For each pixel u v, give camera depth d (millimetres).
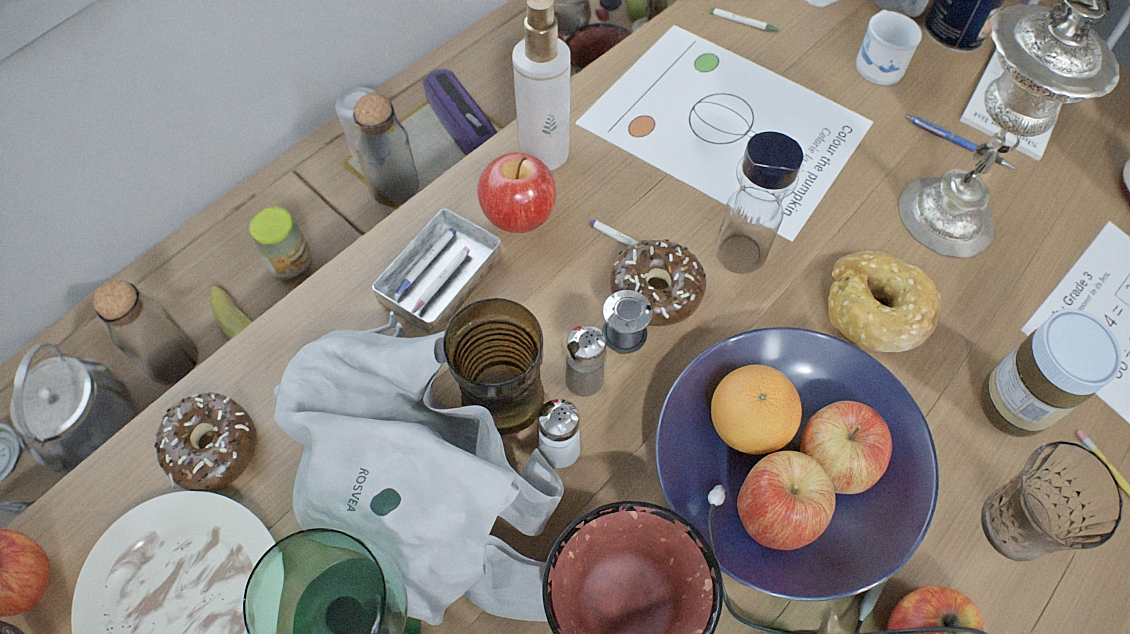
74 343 1060
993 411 668
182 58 1012
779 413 609
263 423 686
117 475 657
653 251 741
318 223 1171
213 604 596
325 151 1247
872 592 603
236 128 1165
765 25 958
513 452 675
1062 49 576
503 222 758
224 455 638
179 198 1160
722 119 880
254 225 1035
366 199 1195
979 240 790
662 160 847
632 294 686
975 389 707
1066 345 587
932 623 538
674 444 639
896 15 892
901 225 806
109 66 932
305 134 1289
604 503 652
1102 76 582
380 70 1332
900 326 693
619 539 597
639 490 658
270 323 740
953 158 856
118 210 1081
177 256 1139
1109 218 816
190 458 634
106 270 1128
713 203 818
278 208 1049
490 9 1452
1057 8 1780
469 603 608
